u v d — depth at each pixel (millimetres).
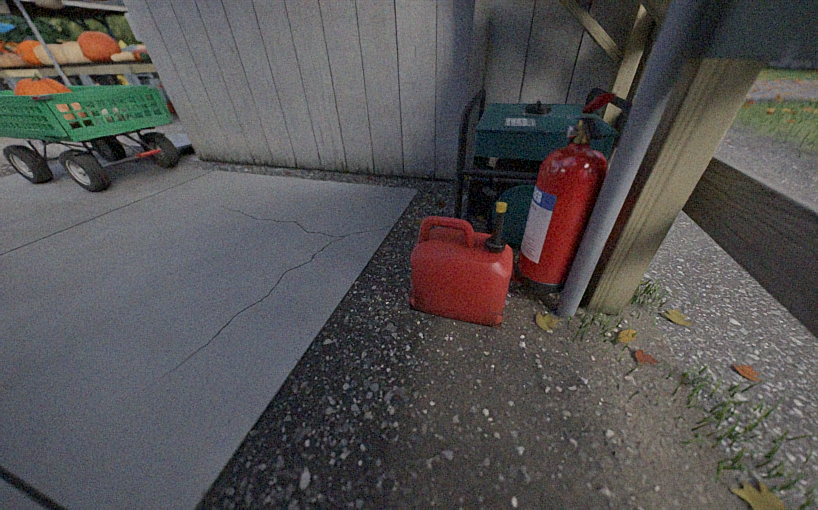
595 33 1039
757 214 496
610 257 697
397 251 1078
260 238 1194
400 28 1308
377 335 763
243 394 633
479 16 1119
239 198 1557
